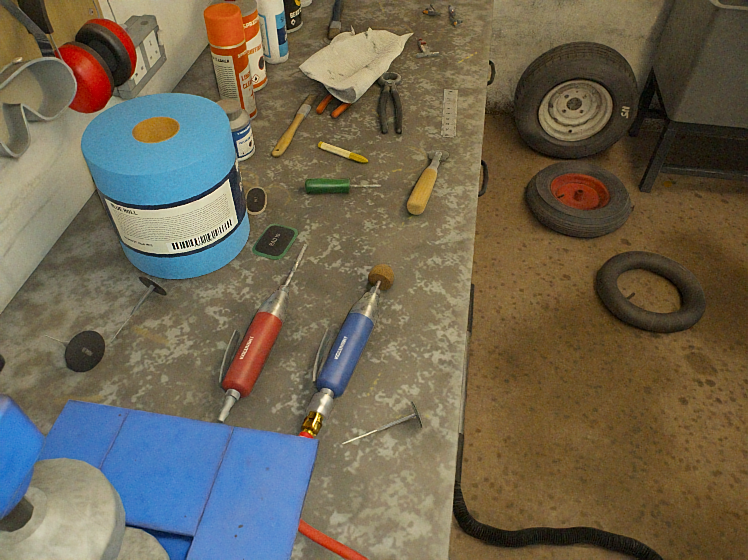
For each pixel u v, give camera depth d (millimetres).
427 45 1384
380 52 1339
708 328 1960
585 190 2352
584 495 1577
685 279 2030
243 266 899
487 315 1991
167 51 1211
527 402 1767
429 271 894
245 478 543
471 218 976
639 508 1555
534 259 2171
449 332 817
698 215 2342
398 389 755
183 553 600
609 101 2353
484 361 1865
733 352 1895
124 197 767
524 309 2010
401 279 883
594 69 2247
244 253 918
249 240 937
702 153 2622
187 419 583
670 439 1689
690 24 2084
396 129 1132
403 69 1307
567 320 1979
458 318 834
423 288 871
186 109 836
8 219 833
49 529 357
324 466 684
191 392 750
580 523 1528
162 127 833
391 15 1491
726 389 1802
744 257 2185
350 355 748
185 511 522
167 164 750
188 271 869
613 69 2239
